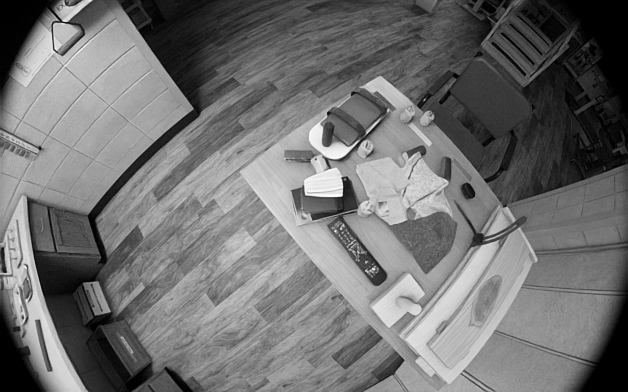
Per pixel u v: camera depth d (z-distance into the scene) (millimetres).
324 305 1222
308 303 1224
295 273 1266
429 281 563
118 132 1032
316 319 1200
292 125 1505
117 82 790
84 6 318
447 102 1621
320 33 1795
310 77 1626
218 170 1414
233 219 1336
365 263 553
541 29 2029
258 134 1484
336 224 577
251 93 1578
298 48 1724
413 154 626
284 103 1554
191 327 1154
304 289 1244
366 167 629
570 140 1679
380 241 591
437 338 459
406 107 706
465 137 999
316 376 1102
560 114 1794
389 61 1715
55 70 430
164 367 1056
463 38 1961
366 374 1105
